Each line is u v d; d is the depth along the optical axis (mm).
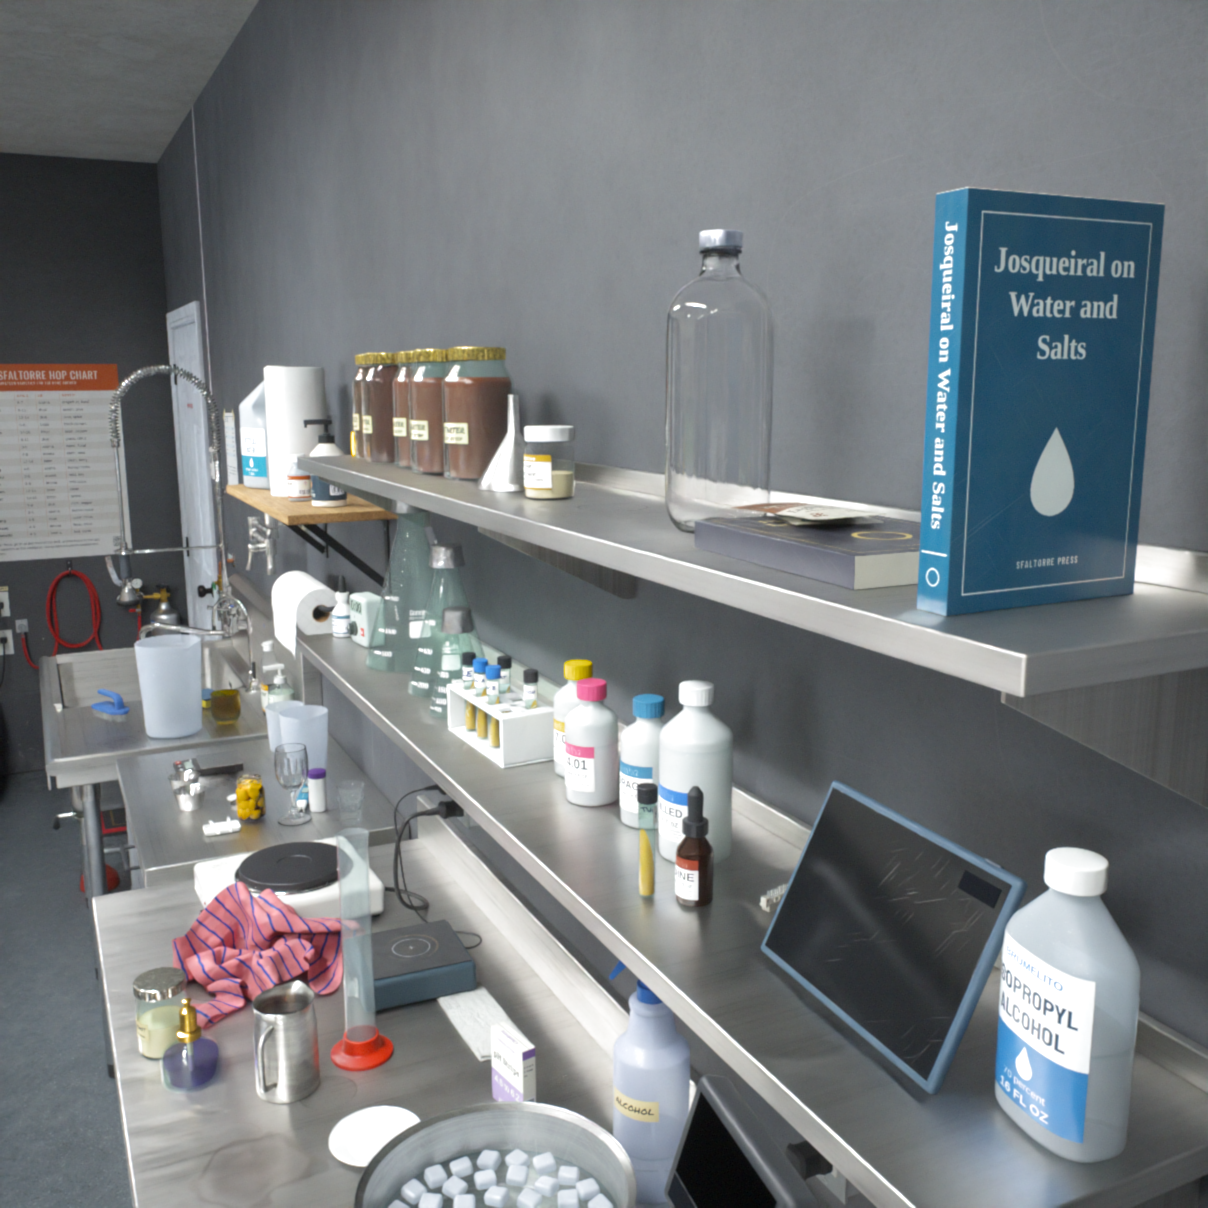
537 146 1574
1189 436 731
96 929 1957
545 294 1593
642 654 1426
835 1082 762
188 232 4646
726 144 1166
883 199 965
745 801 1218
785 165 1082
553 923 1766
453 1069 1553
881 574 743
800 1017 839
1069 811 844
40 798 5163
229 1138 1414
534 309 1631
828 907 873
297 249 2929
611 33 1361
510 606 1813
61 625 5534
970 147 874
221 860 2070
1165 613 660
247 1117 1454
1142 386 692
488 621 1909
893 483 985
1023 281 638
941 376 641
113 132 4717
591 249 1456
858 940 834
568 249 1515
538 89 1556
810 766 1129
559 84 1497
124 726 3213
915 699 983
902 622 643
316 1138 1413
